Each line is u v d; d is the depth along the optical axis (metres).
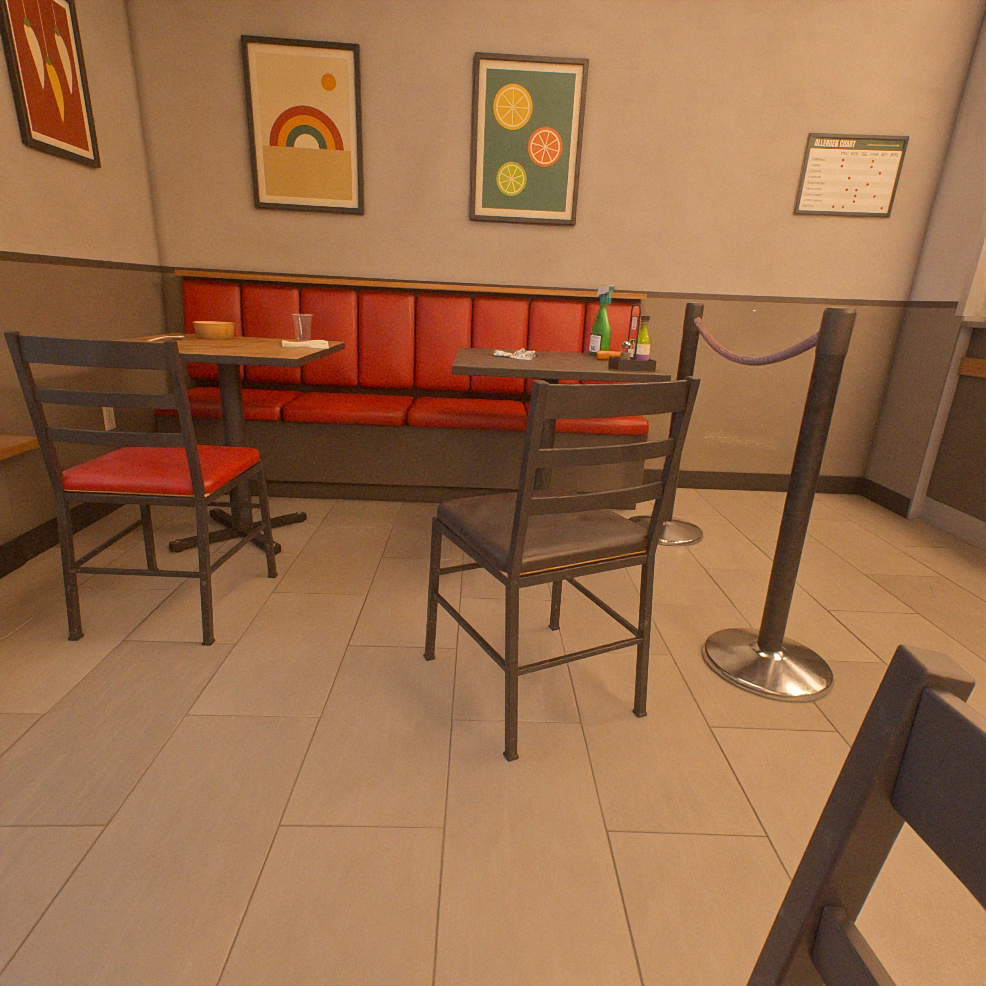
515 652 1.289
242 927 0.980
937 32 2.758
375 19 2.694
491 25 2.709
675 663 1.737
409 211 2.925
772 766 1.368
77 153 2.350
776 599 1.660
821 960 0.301
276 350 2.114
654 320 3.100
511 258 2.997
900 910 1.064
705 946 0.985
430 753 1.354
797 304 3.092
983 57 2.732
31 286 2.146
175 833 1.138
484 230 2.956
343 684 1.573
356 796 1.232
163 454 1.822
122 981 0.905
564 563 1.305
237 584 2.067
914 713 0.265
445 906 1.025
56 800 1.201
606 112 2.817
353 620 1.875
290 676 1.596
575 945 0.976
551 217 2.933
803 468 1.548
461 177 2.885
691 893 1.069
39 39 2.154
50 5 2.205
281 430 2.770
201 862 1.084
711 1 2.701
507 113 2.799
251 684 1.559
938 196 2.938
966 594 2.260
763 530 2.796
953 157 2.861
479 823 1.183
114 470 1.668
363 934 0.976
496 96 2.778
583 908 1.033
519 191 2.897
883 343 3.160
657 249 2.999
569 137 2.833
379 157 2.854
